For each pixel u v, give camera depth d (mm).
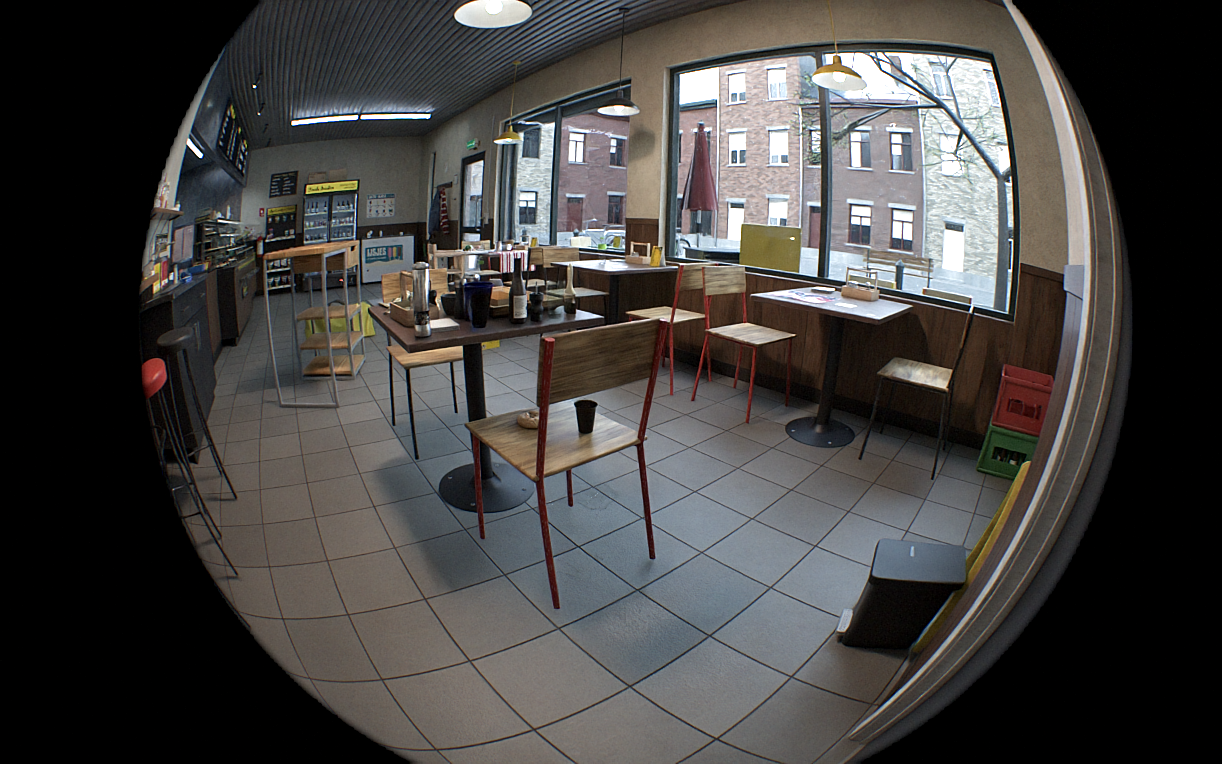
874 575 857
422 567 1240
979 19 1408
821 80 2156
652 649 1008
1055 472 331
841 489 1836
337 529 1301
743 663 930
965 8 1456
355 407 2433
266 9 1217
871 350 2566
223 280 3026
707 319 2779
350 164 7288
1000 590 357
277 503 1302
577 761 556
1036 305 1672
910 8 1815
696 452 2249
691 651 997
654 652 996
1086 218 281
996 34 1352
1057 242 1487
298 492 1442
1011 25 1161
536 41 3843
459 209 6840
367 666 703
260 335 3769
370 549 1254
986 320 1959
